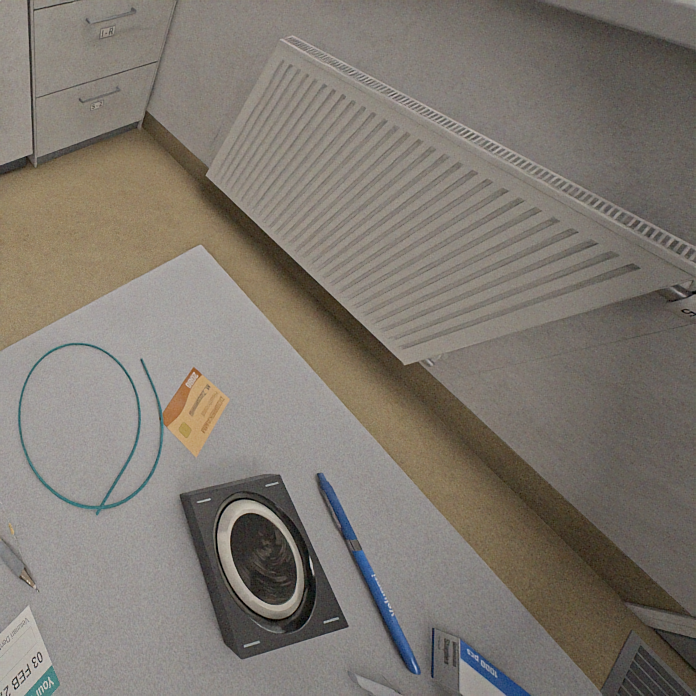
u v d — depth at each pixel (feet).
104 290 4.259
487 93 2.442
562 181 2.203
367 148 2.983
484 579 0.958
